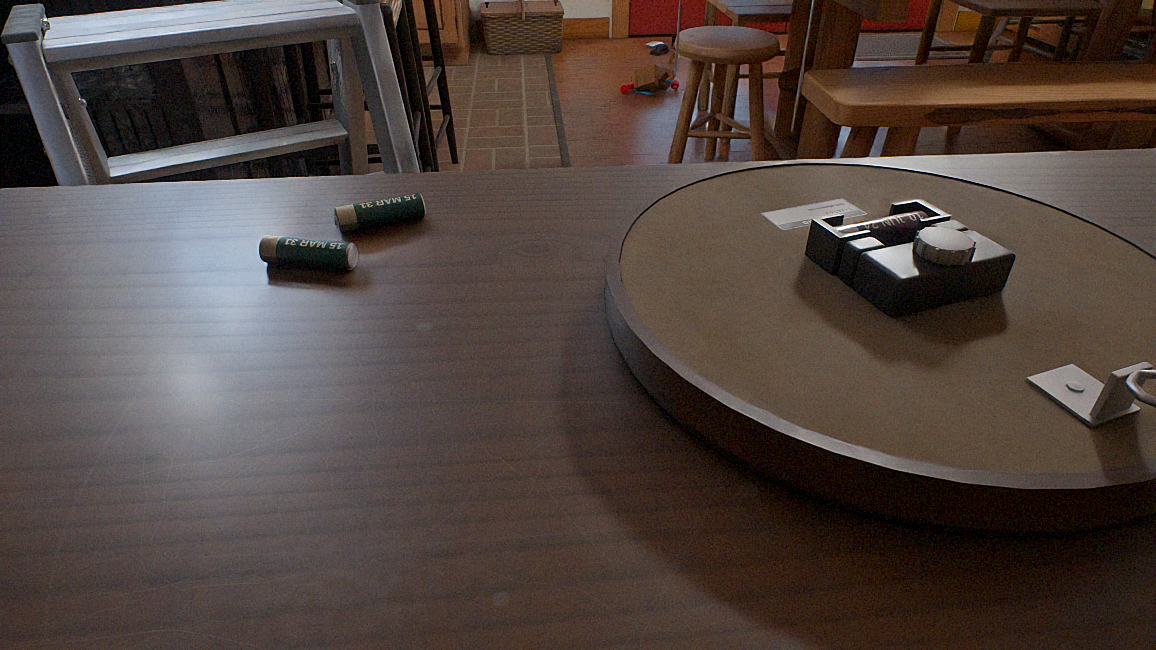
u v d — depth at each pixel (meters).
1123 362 0.256
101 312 0.334
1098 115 1.618
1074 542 0.222
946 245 0.276
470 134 2.727
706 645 0.195
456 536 0.226
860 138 1.834
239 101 1.596
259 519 0.232
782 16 2.376
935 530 0.225
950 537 0.224
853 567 0.215
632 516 0.232
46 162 1.641
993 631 0.198
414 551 0.221
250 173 1.650
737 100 3.063
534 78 3.356
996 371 0.252
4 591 0.209
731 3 2.509
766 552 0.220
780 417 0.233
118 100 1.370
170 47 0.849
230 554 0.220
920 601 0.206
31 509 0.235
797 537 0.225
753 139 2.208
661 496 0.239
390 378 0.292
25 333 0.320
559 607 0.205
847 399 0.240
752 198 0.373
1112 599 0.205
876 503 0.222
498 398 0.281
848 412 0.235
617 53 3.736
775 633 0.198
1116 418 0.230
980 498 0.210
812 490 0.230
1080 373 0.249
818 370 0.253
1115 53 2.353
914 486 0.213
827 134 2.182
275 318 0.329
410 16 1.867
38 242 0.393
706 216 0.356
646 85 3.120
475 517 0.232
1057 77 1.737
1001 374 0.251
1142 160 0.484
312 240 0.362
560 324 0.324
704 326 0.276
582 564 0.217
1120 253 0.323
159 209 0.427
